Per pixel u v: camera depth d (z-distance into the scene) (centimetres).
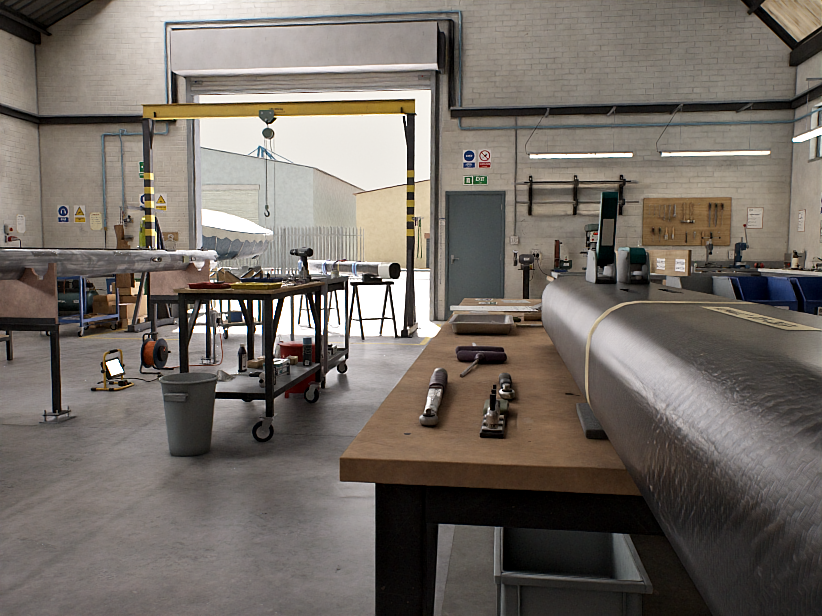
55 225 1236.0
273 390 413.6
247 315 517.8
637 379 47.9
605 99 1105.5
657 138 1100.1
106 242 1226.6
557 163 1121.7
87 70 1208.0
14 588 237.0
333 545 270.9
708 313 58.7
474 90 1129.5
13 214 1166.9
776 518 23.9
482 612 158.1
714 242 1099.0
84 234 1230.6
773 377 31.5
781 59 1069.8
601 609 138.1
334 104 978.3
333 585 238.6
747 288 233.4
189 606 224.6
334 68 1115.5
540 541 175.8
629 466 50.2
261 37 1113.9
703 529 31.6
